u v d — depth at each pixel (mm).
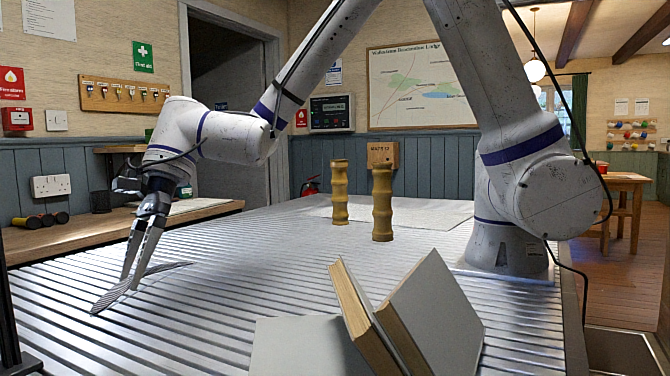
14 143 1469
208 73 3357
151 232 695
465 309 604
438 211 1720
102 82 1783
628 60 6738
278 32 3013
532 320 687
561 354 574
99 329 698
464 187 2688
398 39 2767
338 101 2940
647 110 6704
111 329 689
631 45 5447
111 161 1848
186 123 776
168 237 1382
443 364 455
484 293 824
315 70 881
